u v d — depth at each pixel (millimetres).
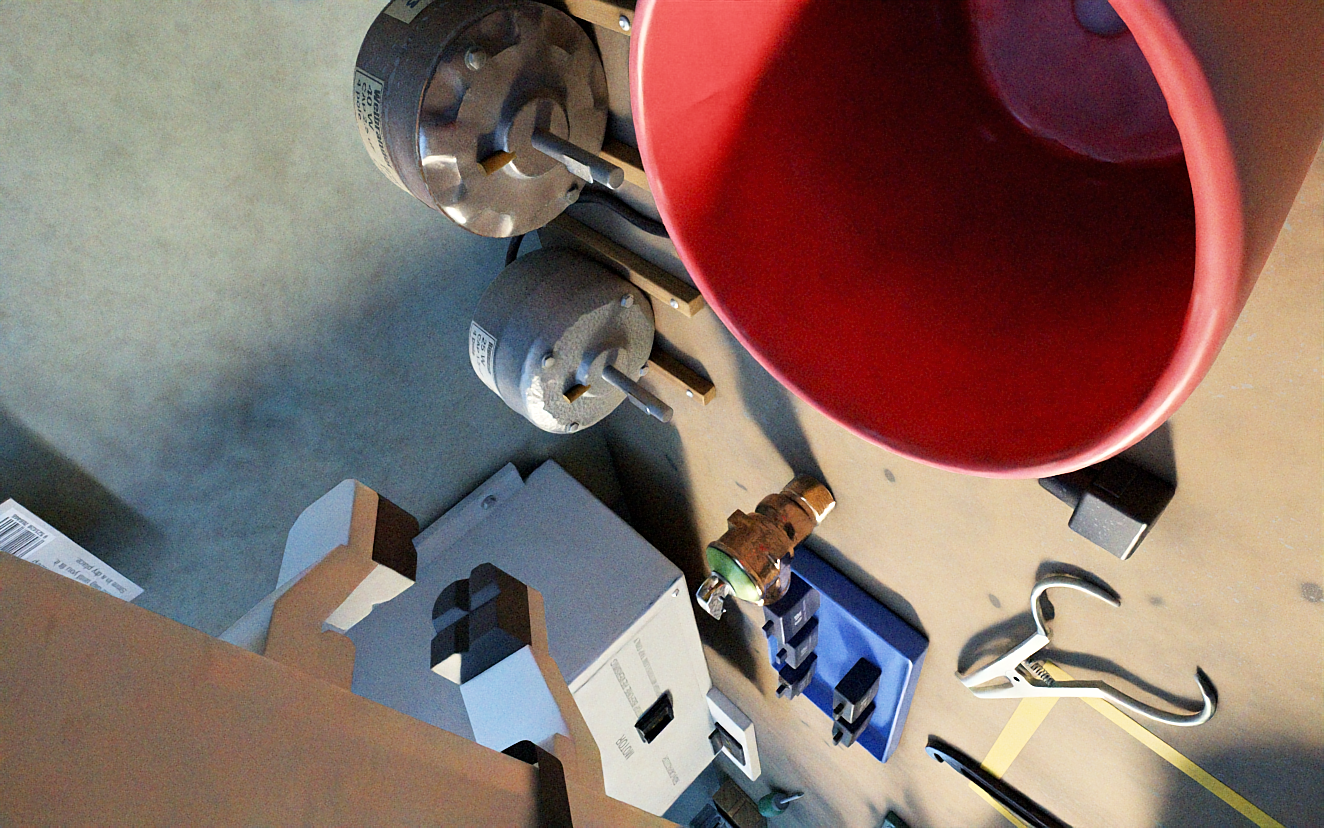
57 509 363
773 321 174
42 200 299
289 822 81
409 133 278
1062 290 161
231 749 80
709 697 667
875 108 180
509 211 314
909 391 162
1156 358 110
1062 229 174
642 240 383
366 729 95
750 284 174
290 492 450
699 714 685
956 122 188
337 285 404
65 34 279
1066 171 183
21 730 66
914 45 179
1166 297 130
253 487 431
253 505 437
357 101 298
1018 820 490
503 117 286
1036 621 321
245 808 78
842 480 385
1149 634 286
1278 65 86
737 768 1200
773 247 175
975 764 484
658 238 371
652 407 378
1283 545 220
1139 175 173
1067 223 175
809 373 170
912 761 571
